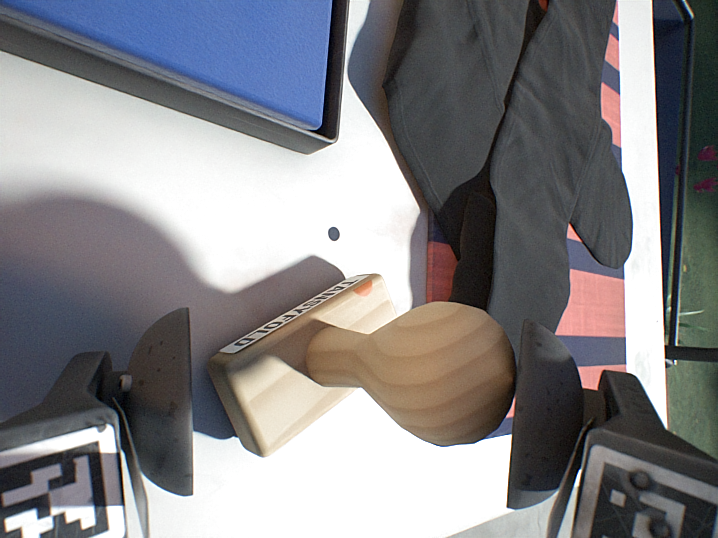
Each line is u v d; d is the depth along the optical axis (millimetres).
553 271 225
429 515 188
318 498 156
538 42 245
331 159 168
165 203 131
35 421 68
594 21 296
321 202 164
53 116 116
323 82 151
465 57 204
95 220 120
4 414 107
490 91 216
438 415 94
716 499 63
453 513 196
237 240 144
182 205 134
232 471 139
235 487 139
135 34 116
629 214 312
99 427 72
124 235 124
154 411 88
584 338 268
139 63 119
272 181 153
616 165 303
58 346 114
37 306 112
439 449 193
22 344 109
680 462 66
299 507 152
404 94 177
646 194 344
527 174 233
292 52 144
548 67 252
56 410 72
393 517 176
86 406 74
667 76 1165
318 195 164
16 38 103
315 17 150
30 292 111
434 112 192
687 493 65
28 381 110
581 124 268
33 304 111
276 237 152
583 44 283
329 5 154
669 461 67
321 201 164
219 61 129
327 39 153
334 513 160
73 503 70
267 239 150
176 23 122
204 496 133
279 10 142
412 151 188
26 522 66
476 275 190
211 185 140
